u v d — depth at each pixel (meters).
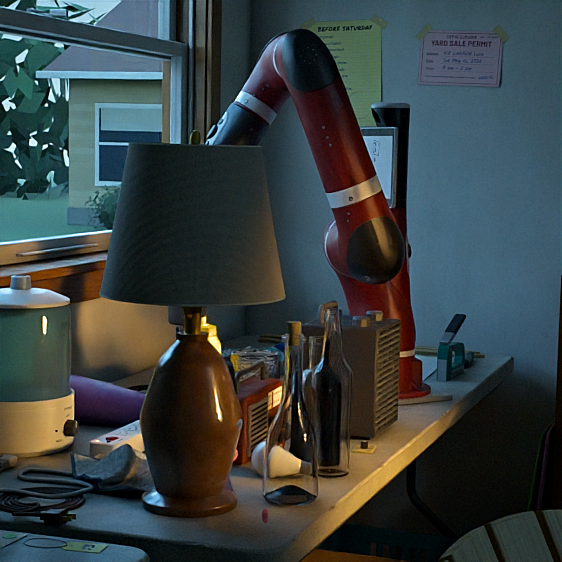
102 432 2.432
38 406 2.229
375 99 3.561
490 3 3.437
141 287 1.815
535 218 3.449
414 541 3.431
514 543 1.316
